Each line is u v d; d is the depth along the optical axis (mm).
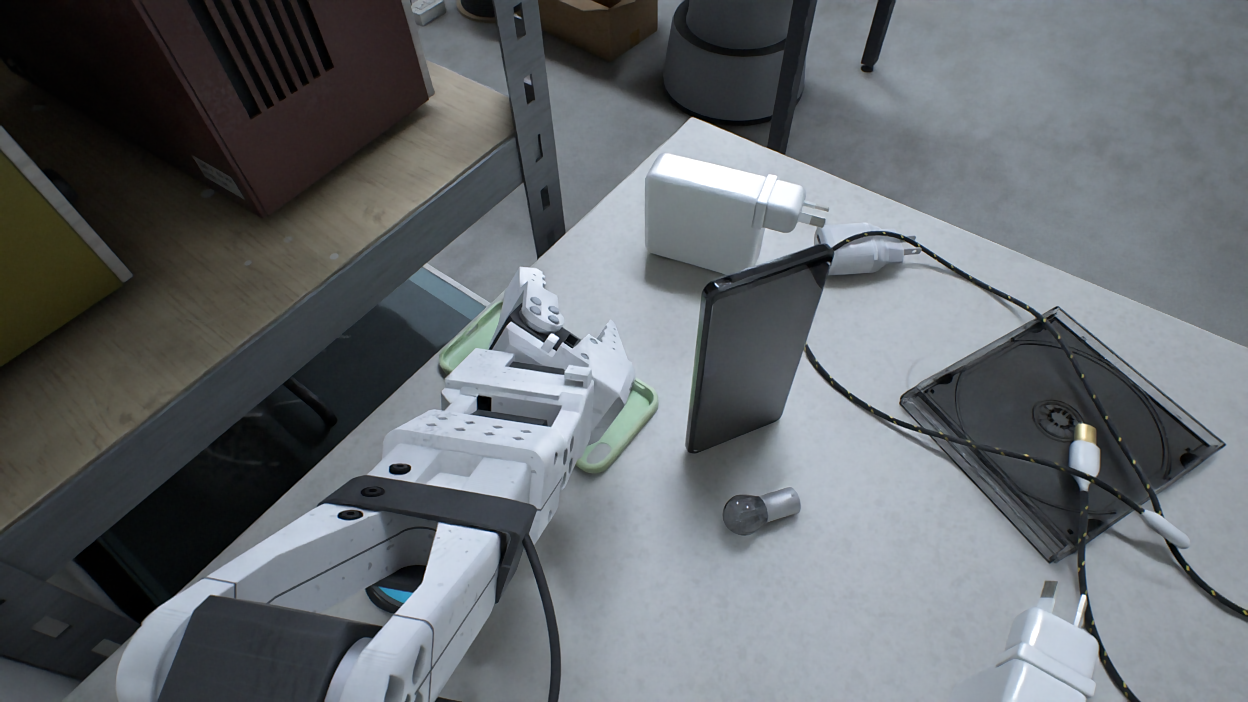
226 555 396
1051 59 2139
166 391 379
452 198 481
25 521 339
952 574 383
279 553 158
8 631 357
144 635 128
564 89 2093
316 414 707
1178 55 2140
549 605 184
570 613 374
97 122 521
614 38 2126
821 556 390
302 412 708
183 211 462
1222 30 2216
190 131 405
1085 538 378
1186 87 2044
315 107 436
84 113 508
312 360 746
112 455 361
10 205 346
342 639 127
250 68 396
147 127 446
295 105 424
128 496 381
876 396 451
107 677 360
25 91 546
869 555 390
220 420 408
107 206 466
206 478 667
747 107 1927
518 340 316
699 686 352
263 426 700
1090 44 2183
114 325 406
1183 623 366
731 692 350
